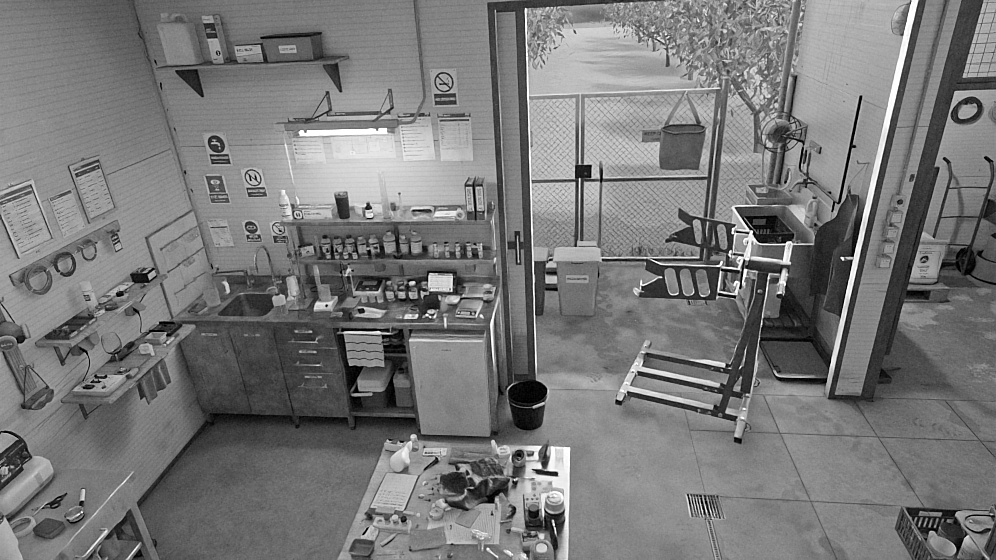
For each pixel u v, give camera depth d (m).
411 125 3.904
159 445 4.027
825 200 4.964
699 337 5.260
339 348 4.096
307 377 4.196
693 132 5.782
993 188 5.854
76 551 2.533
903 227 3.828
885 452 3.921
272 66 3.850
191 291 4.318
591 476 3.862
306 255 4.263
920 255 5.541
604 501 3.673
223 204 4.312
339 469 4.041
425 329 4.016
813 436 4.086
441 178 4.041
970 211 5.970
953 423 4.133
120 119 3.675
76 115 3.357
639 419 4.332
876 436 4.056
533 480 2.750
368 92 3.850
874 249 3.912
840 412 4.289
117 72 3.652
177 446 4.208
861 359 4.260
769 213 5.634
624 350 5.139
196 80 3.919
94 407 3.488
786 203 5.624
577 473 3.892
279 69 3.853
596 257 5.427
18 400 3.020
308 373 4.181
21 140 3.030
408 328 3.917
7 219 2.952
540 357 5.111
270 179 4.187
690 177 6.137
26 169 3.057
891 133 3.598
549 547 2.289
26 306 3.059
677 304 5.803
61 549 2.449
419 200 4.127
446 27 3.629
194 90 3.902
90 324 3.236
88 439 3.447
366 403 4.341
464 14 3.586
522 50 3.729
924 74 3.447
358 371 4.500
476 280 4.322
